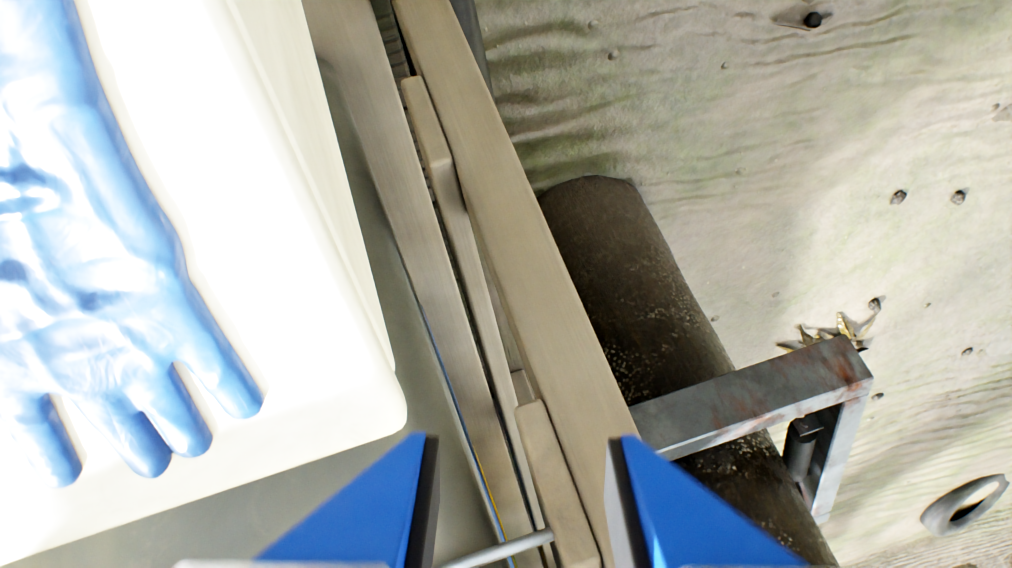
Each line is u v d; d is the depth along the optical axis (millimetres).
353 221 487
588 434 493
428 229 1060
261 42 329
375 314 438
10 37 236
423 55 707
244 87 279
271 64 338
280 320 359
